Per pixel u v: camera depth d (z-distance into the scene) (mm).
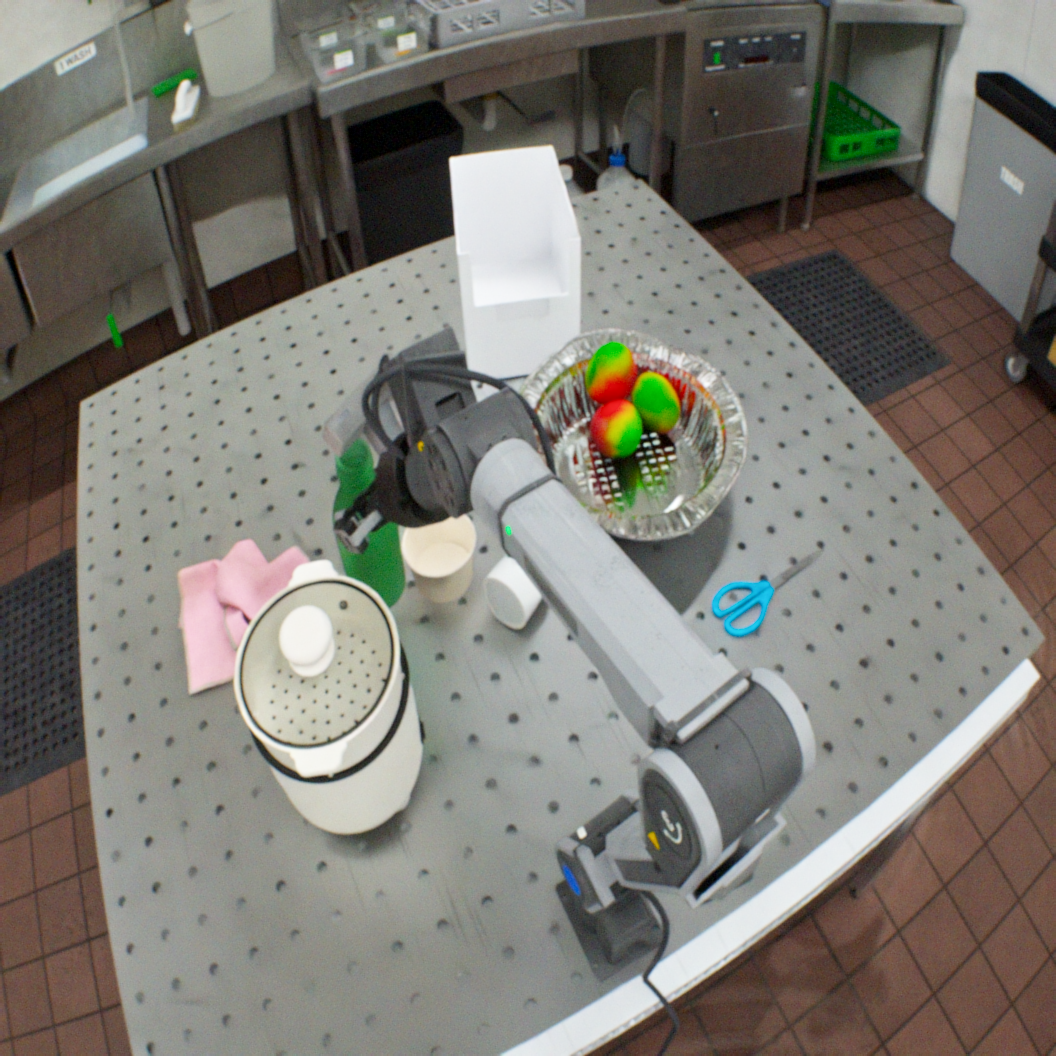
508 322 1145
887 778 805
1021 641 896
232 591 915
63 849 1564
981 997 1318
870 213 3162
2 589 2032
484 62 1961
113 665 917
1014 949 1367
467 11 1937
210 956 704
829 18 2381
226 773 833
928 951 1404
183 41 2043
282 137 2389
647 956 712
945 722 839
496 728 868
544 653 924
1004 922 1409
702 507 951
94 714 872
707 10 2211
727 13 2231
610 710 878
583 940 720
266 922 731
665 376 1128
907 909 1468
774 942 1462
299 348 1285
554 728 867
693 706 394
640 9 2181
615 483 1075
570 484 1077
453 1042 665
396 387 614
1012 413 2386
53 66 1824
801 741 386
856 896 1480
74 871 1533
